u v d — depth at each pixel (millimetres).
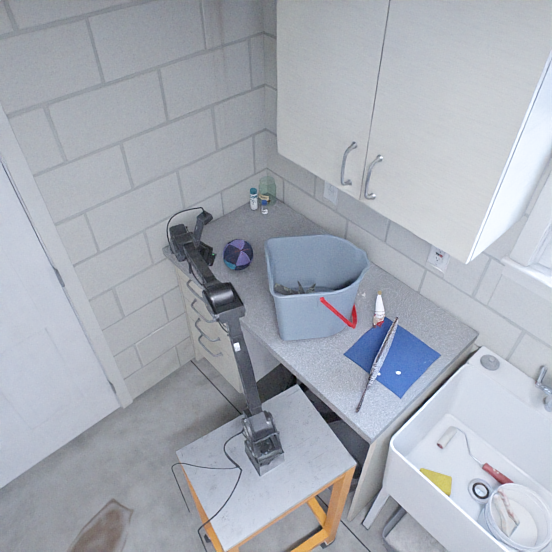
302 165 1591
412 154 1230
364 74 1218
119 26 1474
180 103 1775
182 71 1708
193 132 1890
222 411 2547
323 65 1305
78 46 1426
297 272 1873
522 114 973
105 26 1446
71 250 1800
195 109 1835
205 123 1906
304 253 1807
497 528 1474
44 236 1677
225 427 1540
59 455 2381
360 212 1958
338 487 1583
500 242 1529
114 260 1972
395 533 2097
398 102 1183
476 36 964
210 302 1265
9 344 1845
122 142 1701
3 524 2162
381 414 1551
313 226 2196
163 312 2367
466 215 1200
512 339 1692
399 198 1340
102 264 1940
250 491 1403
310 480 1425
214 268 2008
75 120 1540
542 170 1286
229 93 1905
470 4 942
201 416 2527
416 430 1712
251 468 1449
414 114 1166
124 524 2162
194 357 2783
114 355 2295
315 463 1460
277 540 2118
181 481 2295
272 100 2020
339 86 1300
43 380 2074
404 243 1856
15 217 1583
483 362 1728
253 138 2137
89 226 1799
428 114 1137
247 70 1904
